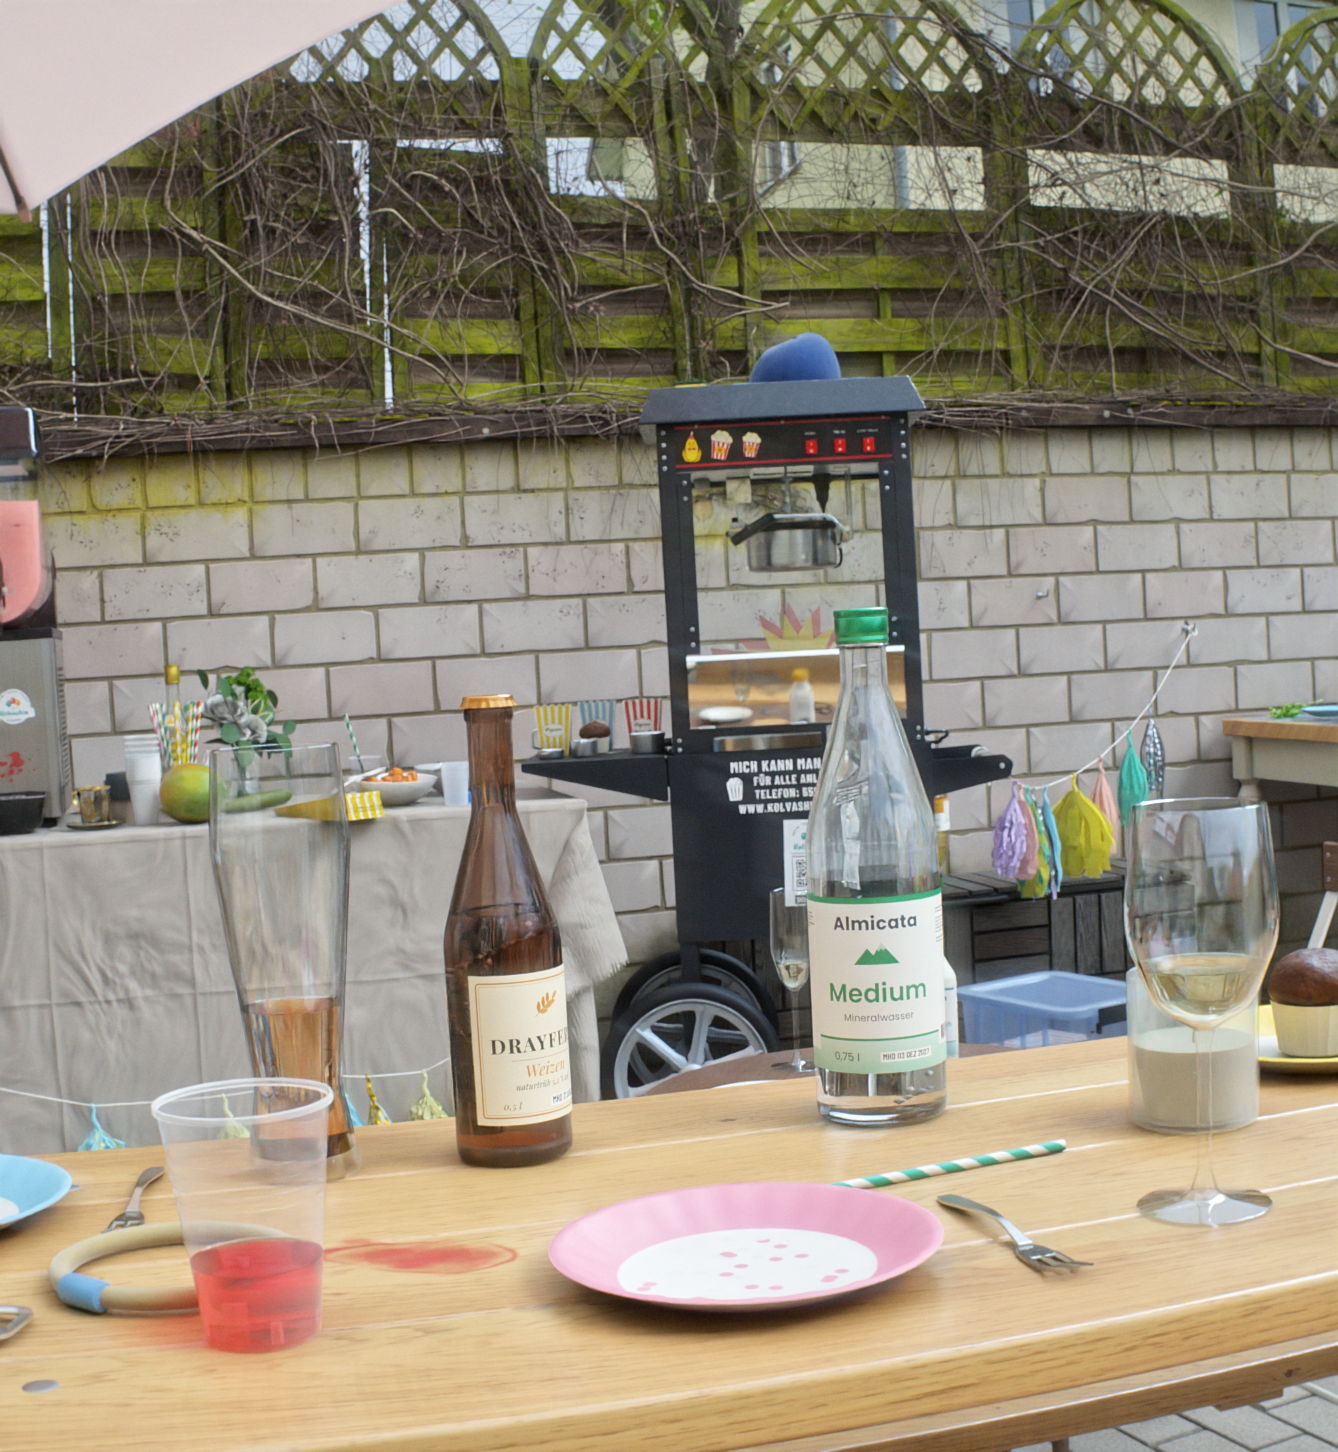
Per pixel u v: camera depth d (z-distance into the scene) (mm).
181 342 4418
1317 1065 1149
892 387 3821
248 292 4449
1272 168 5148
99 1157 1138
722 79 4763
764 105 4804
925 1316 805
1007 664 4914
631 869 4697
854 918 1116
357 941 3745
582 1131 1159
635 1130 1155
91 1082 3635
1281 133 5171
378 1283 888
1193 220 5092
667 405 3830
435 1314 842
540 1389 748
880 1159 1058
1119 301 5000
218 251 4480
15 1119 3604
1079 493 4946
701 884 3886
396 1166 1097
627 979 4706
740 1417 742
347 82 4558
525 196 4607
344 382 4529
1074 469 4940
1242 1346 798
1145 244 5026
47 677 3826
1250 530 5074
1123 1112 1119
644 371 4780
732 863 3882
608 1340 800
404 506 4531
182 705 4425
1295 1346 1468
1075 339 5026
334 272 4558
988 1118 1130
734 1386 742
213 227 4474
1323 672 5146
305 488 4476
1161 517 5007
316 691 4499
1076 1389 1429
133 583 4387
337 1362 786
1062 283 5011
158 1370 779
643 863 4704
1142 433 4985
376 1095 3771
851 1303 828
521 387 4634
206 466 4369
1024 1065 1260
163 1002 3661
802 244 4809
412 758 4559
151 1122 3666
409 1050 3783
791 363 3900
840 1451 1355
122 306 4469
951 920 4517
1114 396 4943
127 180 4384
